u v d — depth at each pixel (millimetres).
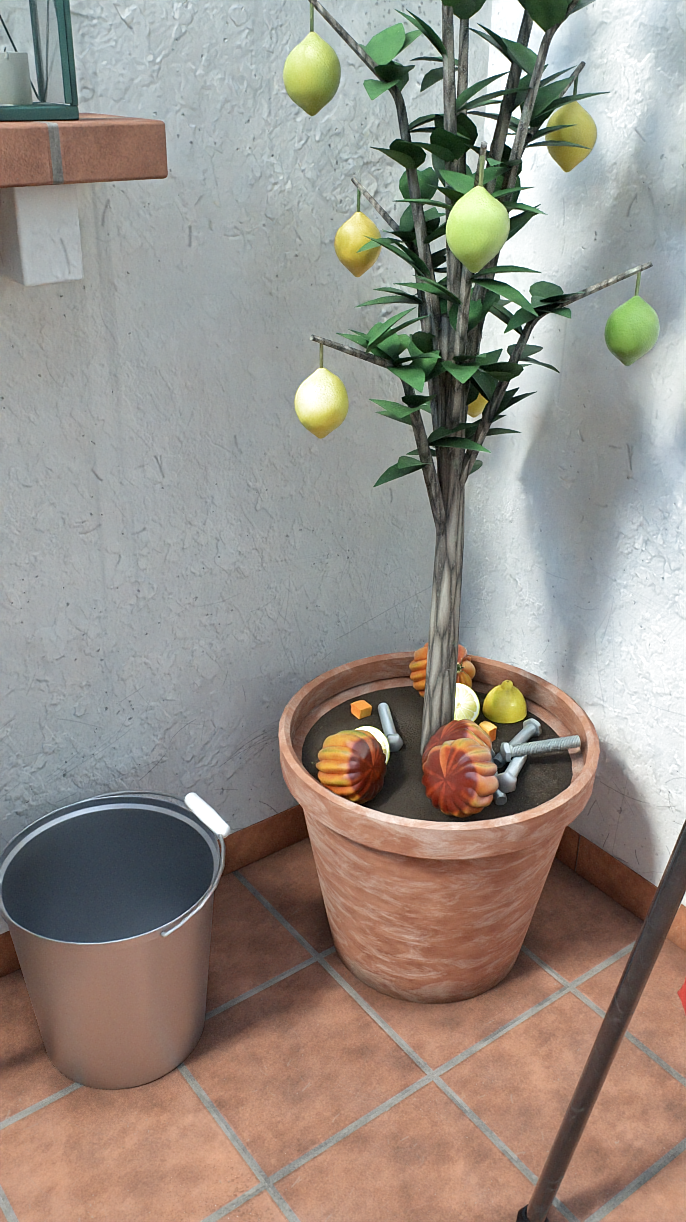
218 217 1246
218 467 1372
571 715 1442
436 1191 1193
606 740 1538
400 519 1596
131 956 1190
